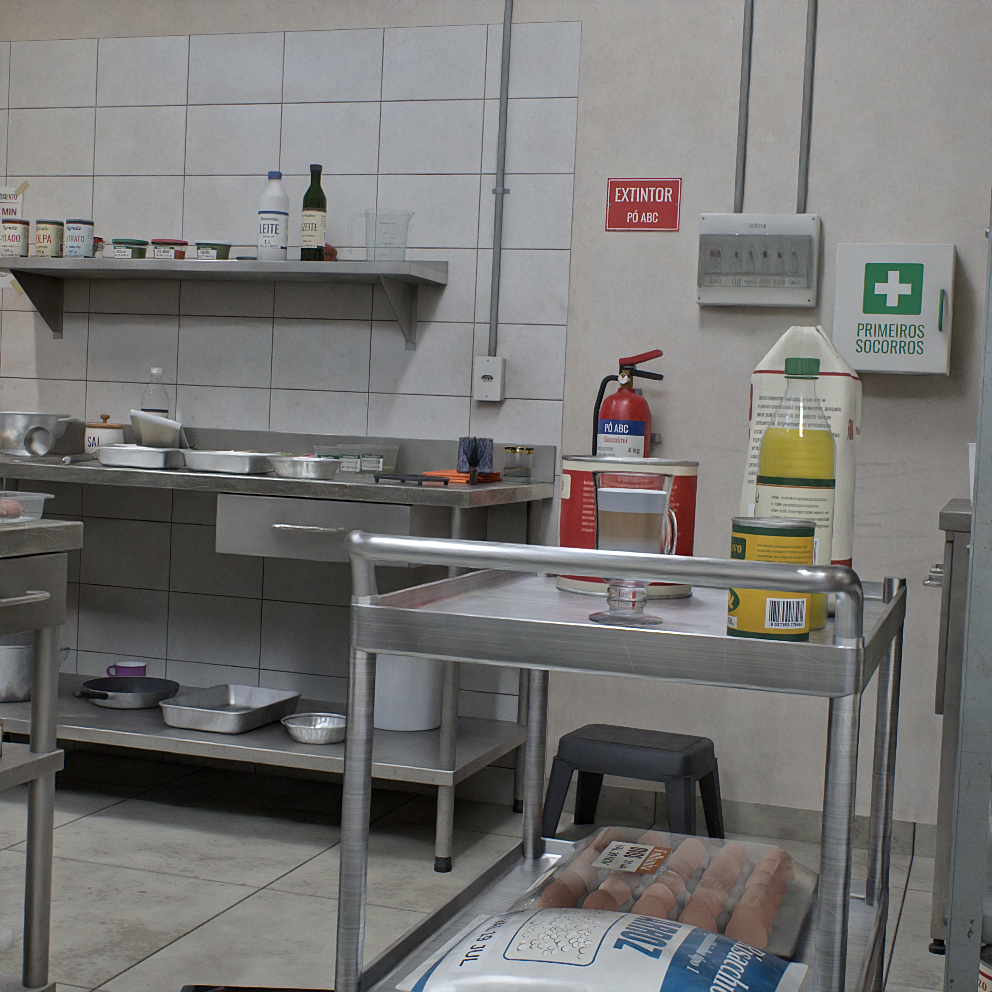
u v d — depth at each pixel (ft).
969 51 12.477
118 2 14.851
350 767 4.484
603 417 13.025
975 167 12.488
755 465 5.294
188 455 12.445
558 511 13.646
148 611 14.910
